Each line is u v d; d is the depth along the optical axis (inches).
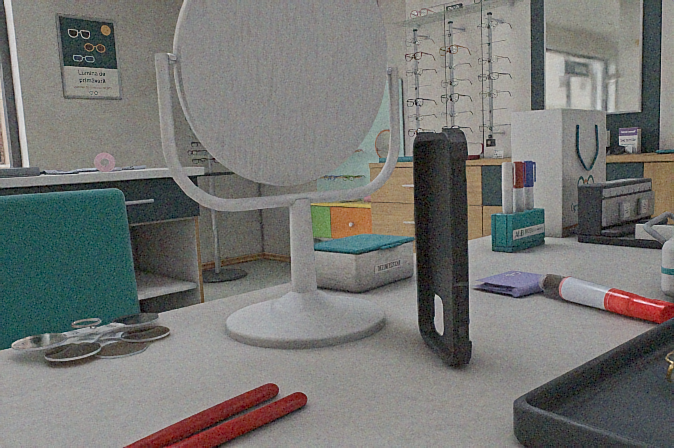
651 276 25.59
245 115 19.03
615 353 14.20
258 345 18.56
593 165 39.65
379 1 159.20
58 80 158.70
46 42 156.10
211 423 13.05
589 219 34.42
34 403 14.93
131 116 173.20
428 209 18.15
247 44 18.48
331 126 21.10
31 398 15.27
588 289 21.03
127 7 170.56
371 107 21.95
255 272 184.46
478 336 18.58
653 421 11.88
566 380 12.76
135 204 85.39
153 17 176.16
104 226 38.20
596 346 17.17
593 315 20.25
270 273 181.77
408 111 156.70
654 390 13.34
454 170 15.01
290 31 19.24
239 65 18.49
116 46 168.55
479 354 16.96
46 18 155.77
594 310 20.84
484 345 17.71
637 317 19.47
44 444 12.70
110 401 14.84
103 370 17.09
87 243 37.52
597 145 40.25
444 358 16.39
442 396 14.21
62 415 14.13
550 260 30.14
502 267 28.96
